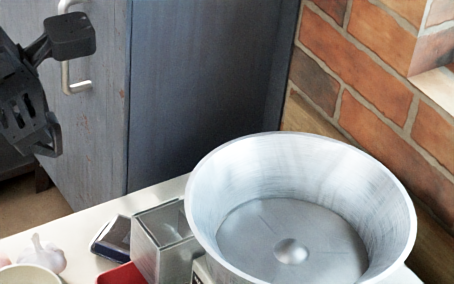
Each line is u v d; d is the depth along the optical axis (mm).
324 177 1144
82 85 1406
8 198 2574
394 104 1233
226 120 1477
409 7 1151
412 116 1209
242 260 1079
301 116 1396
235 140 1125
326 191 1148
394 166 1273
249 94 1470
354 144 1339
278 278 1063
